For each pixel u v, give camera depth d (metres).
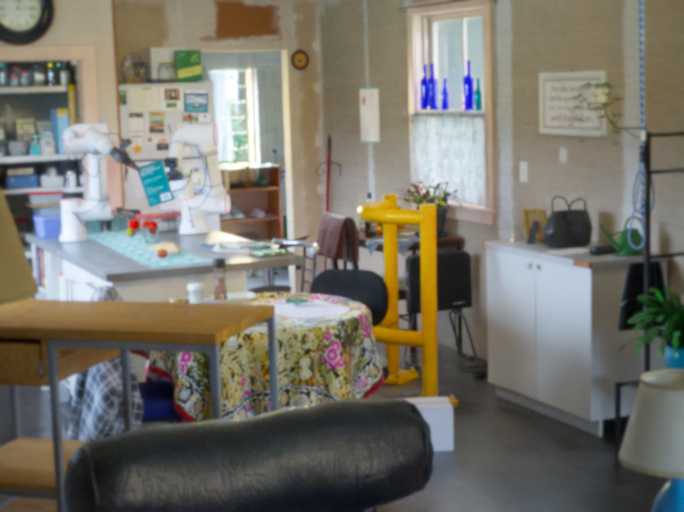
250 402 4.974
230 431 3.021
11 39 7.789
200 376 4.964
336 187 9.701
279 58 11.964
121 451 2.899
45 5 7.838
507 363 6.744
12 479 4.145
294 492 3.035
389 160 8.844
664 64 6.091
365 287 5.776
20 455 4.416
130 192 8.578
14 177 8.256
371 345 5.300
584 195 6.774
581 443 6.033
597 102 6.093
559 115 6.908
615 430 5.639
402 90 8.580
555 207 7.032
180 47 8.909
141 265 5.876
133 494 2.879
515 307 6.625
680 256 6.101
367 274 5.776
